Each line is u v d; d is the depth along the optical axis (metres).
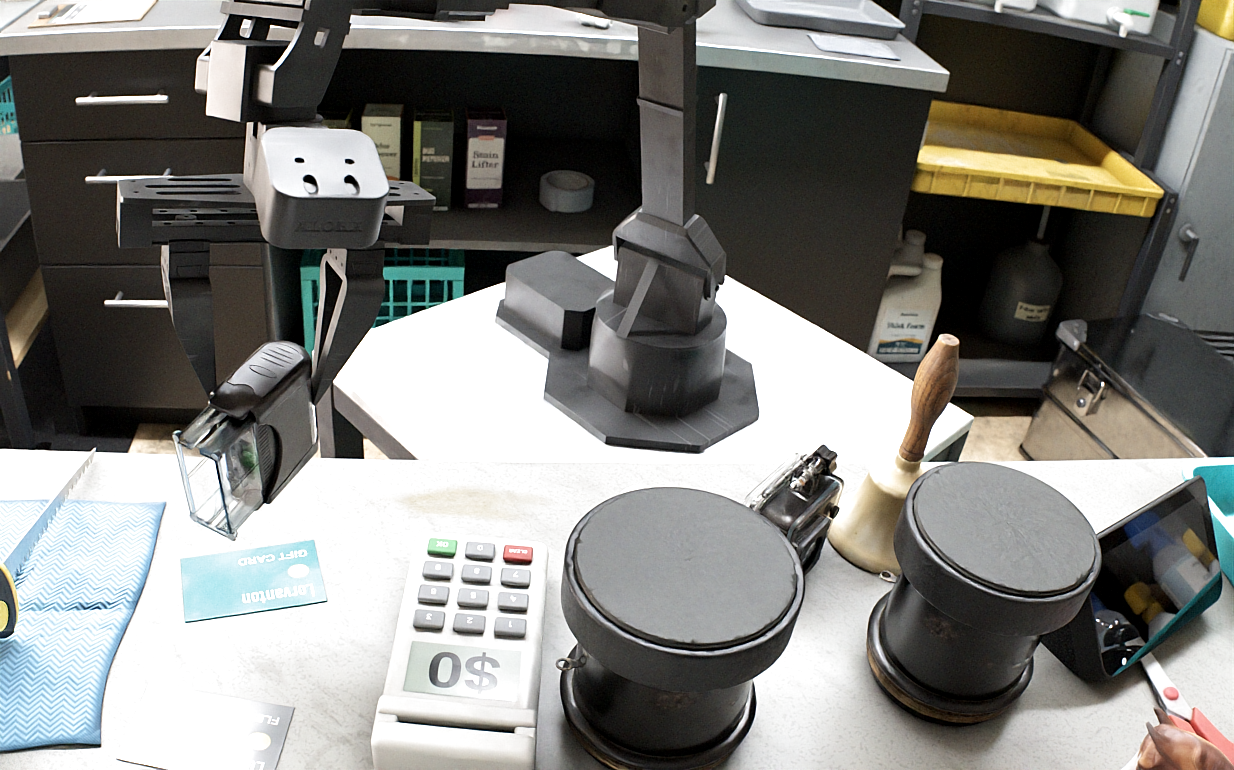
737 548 0.482
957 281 2.763
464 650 0.523
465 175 1.964
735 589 0.459
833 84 1.763
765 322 1.122
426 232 0.490
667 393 0.927
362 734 0.505
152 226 0.422
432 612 0.538
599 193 2.133
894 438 0.967
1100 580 0.569
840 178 1.875
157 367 1.922
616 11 0.617
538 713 0.531
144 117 1.630
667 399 0.931
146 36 1.512
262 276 1.843
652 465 0.718
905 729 0.543
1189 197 2.148
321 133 0.389
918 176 2.041
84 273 1.781
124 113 1.619
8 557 0.521
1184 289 2.302
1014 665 0.521
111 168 1.673
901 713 0.553
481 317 1.066
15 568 0.530
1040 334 2.549
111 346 1.880
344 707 0.517
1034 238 2.505
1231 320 2.381
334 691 0.525
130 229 0.418
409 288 2.033
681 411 0.938
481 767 0.470
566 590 0.462
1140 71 2.278
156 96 1.575
